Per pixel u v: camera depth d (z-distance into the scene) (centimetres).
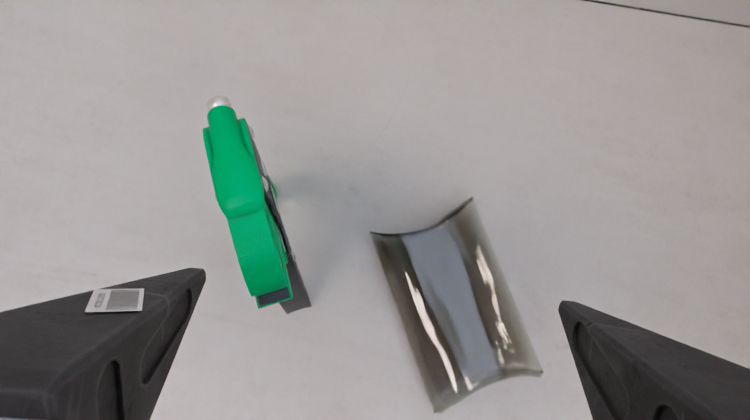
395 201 37.3
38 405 6.2
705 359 9.3
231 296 34.8
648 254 38.0
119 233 35.1
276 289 20.3
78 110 36.8
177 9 39.2
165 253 35.1
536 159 38.9
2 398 6.2
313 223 36.4
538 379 35.3
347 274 35.8
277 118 37.9
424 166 38.1
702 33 42.7
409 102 39.1
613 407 9.7
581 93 40.5
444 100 39.4
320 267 35.8
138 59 38.1
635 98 40.8
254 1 39.9
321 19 40.1
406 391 34.4
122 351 8.0
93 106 37.0
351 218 36.7
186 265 35.0
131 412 8.6
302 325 34.8
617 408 9.6
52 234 34.7
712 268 38.2
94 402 7.3
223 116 20.1
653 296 37.3
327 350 34.6
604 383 10.1
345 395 34.0
